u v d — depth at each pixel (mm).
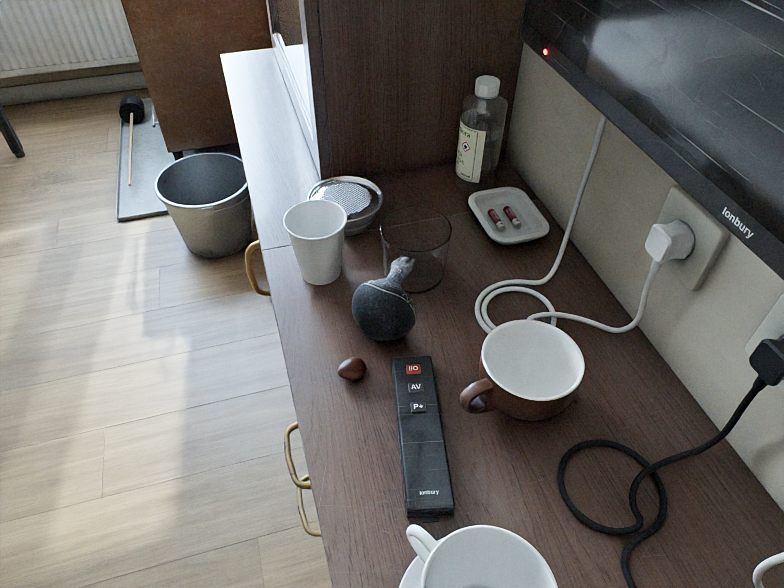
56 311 1752
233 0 1857
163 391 1552
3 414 1502
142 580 1221
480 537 477
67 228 2024
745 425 583
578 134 764
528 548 459
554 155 833
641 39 473
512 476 582
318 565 1242
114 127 2494
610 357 687
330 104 834
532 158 898
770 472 564
